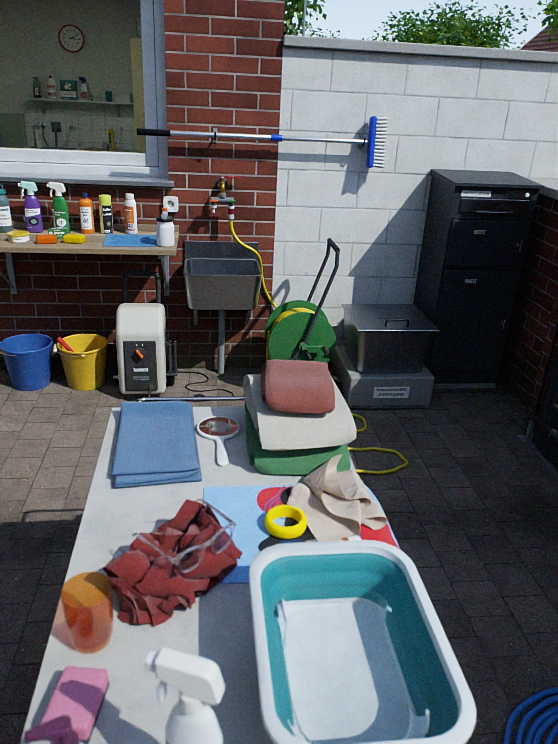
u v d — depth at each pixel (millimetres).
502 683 1870
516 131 3426
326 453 1474
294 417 1455
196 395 3404
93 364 3410
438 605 2143
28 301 3517
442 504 2672
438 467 2936
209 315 3676
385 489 2753
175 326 3681
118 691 924
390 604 1033
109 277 3511
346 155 3376
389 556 1059
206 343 3750
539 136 3452
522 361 3579
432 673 876
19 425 3099
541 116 3407
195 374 3737
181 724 713
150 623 1042
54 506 2532
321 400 1443
